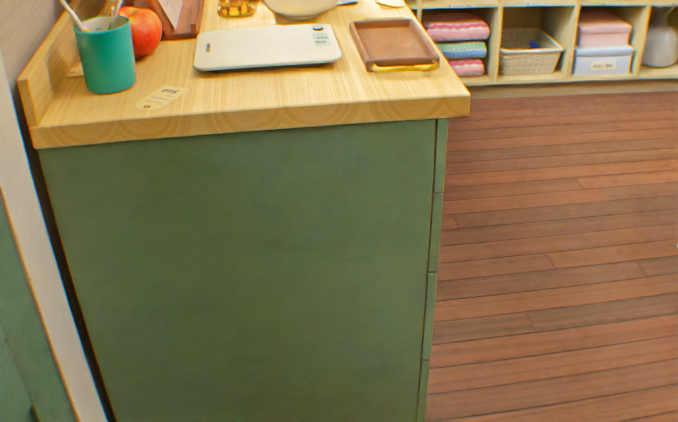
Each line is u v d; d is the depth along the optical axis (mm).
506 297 1959
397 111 977
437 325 1870
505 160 2611
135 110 949
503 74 3038
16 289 834
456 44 2948
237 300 1136
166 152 978
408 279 1157
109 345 1155
